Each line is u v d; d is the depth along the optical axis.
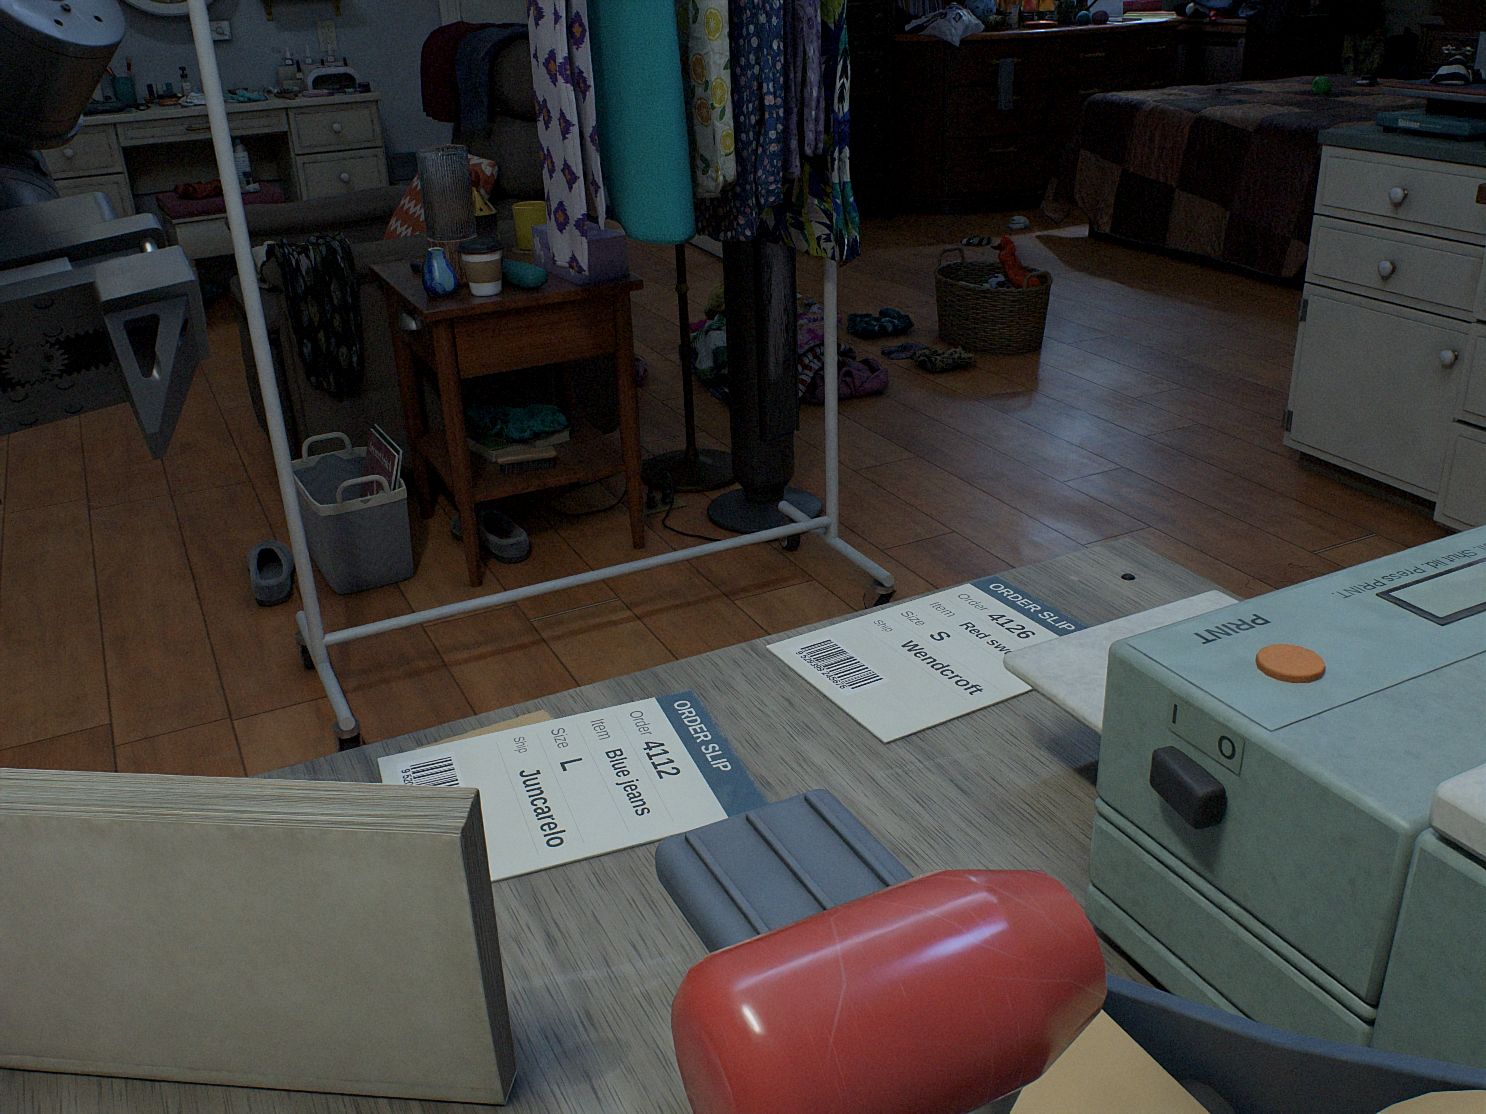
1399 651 0.406
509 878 0.507
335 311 2.905
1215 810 0.383
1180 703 0.394
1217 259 5.033
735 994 0.145
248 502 3.249
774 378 2.885
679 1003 0.152
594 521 3.063
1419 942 0.331
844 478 3.254
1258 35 6.656
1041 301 4.103
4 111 0.449
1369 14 6.799
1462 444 2.618
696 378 4.053
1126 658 0.413
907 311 4.697
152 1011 0.402
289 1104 0.409
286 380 3.179
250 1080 0.413
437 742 0.596
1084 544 2.853
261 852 0.368
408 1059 0.399
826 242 2.310
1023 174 6.247
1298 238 4.660
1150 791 0.416
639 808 0.543
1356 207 2.840
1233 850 0.387
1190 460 3.284
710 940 0.375
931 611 0.693
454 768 0.574
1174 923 0.419
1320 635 0.417
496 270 2.558
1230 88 5.580
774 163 2.064
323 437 2.909
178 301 0.449
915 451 3.408
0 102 0.447
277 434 2.096
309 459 2.912
